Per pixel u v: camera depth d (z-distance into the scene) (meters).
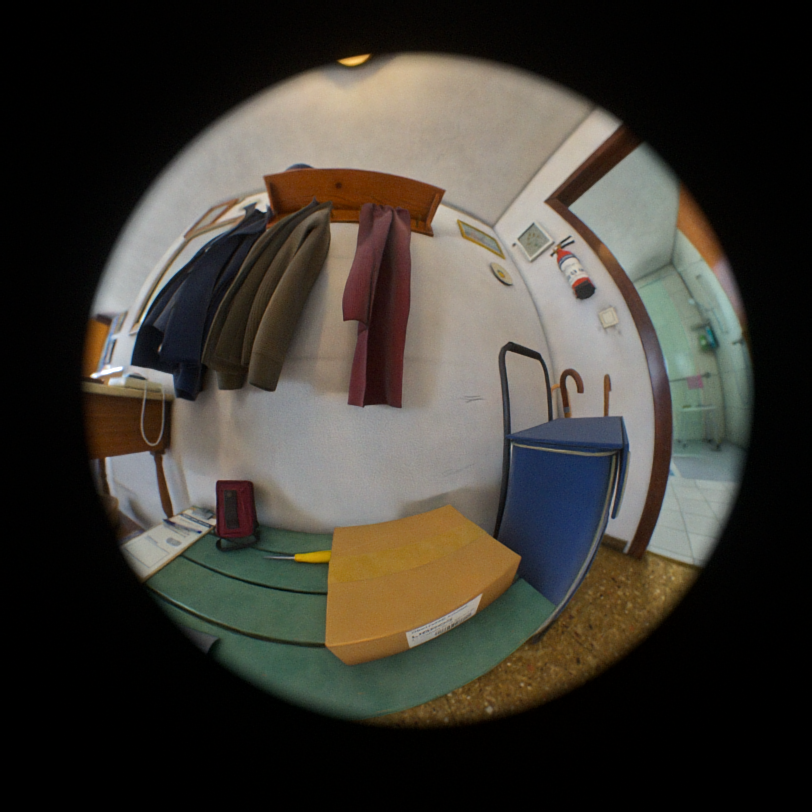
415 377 0.379
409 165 0.362
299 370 0.292
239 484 0.159
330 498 0.270
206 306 0.121
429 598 0.074
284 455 0.251
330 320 0.329
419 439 0.360
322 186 0.230
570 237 0.311
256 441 0.229
